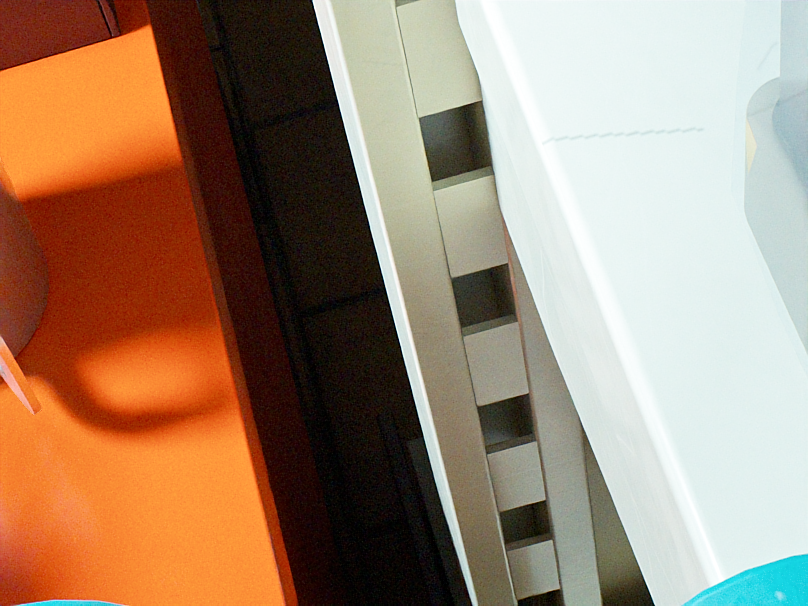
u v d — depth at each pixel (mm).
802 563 110
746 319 214
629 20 244
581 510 434
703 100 234
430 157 361
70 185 542
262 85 1679
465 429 395
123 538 468
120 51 570
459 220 337
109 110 557
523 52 244
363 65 299
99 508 475
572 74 241
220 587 455
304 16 1718
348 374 1476
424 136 356
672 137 231
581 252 225
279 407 1064
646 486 225
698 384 210
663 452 207
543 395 390
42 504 480
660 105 234
